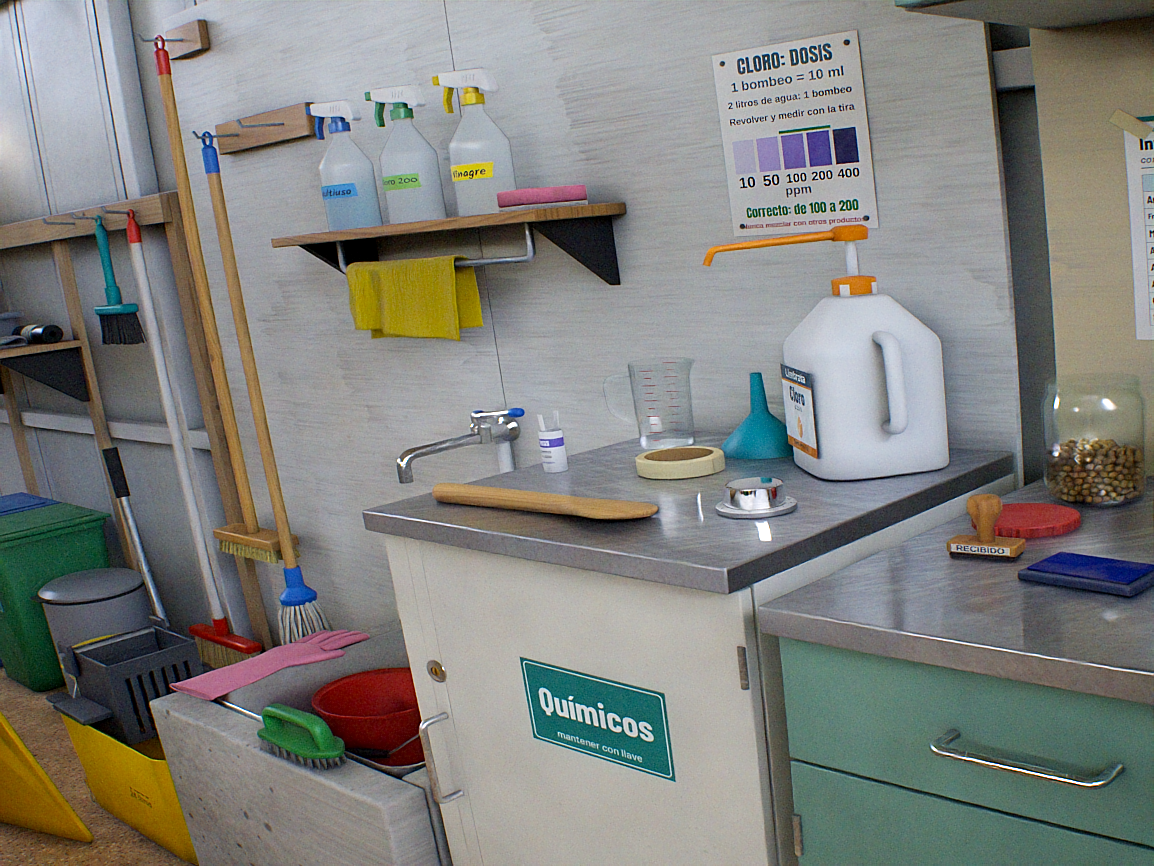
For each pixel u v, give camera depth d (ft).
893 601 3.239
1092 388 4.366
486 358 6.595
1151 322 4.149
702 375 5.610
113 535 11.227
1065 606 3.056
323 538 8.238
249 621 9.752
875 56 4.581
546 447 5.038
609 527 4.087
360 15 6.545
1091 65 4.035
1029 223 4.571
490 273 6.391
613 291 5.840
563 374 6.226
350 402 7.579
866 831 3.342
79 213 9.256
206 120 7.868
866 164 4.738
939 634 2.958
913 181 4.628
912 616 3.107
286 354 7.932
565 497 4.283
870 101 4.652
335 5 6.667
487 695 4.577
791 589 3.734
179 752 6.299
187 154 8.138
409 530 4.502
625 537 3.941
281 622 8.132
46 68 9.754
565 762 4.367
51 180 10.196
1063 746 2.845
